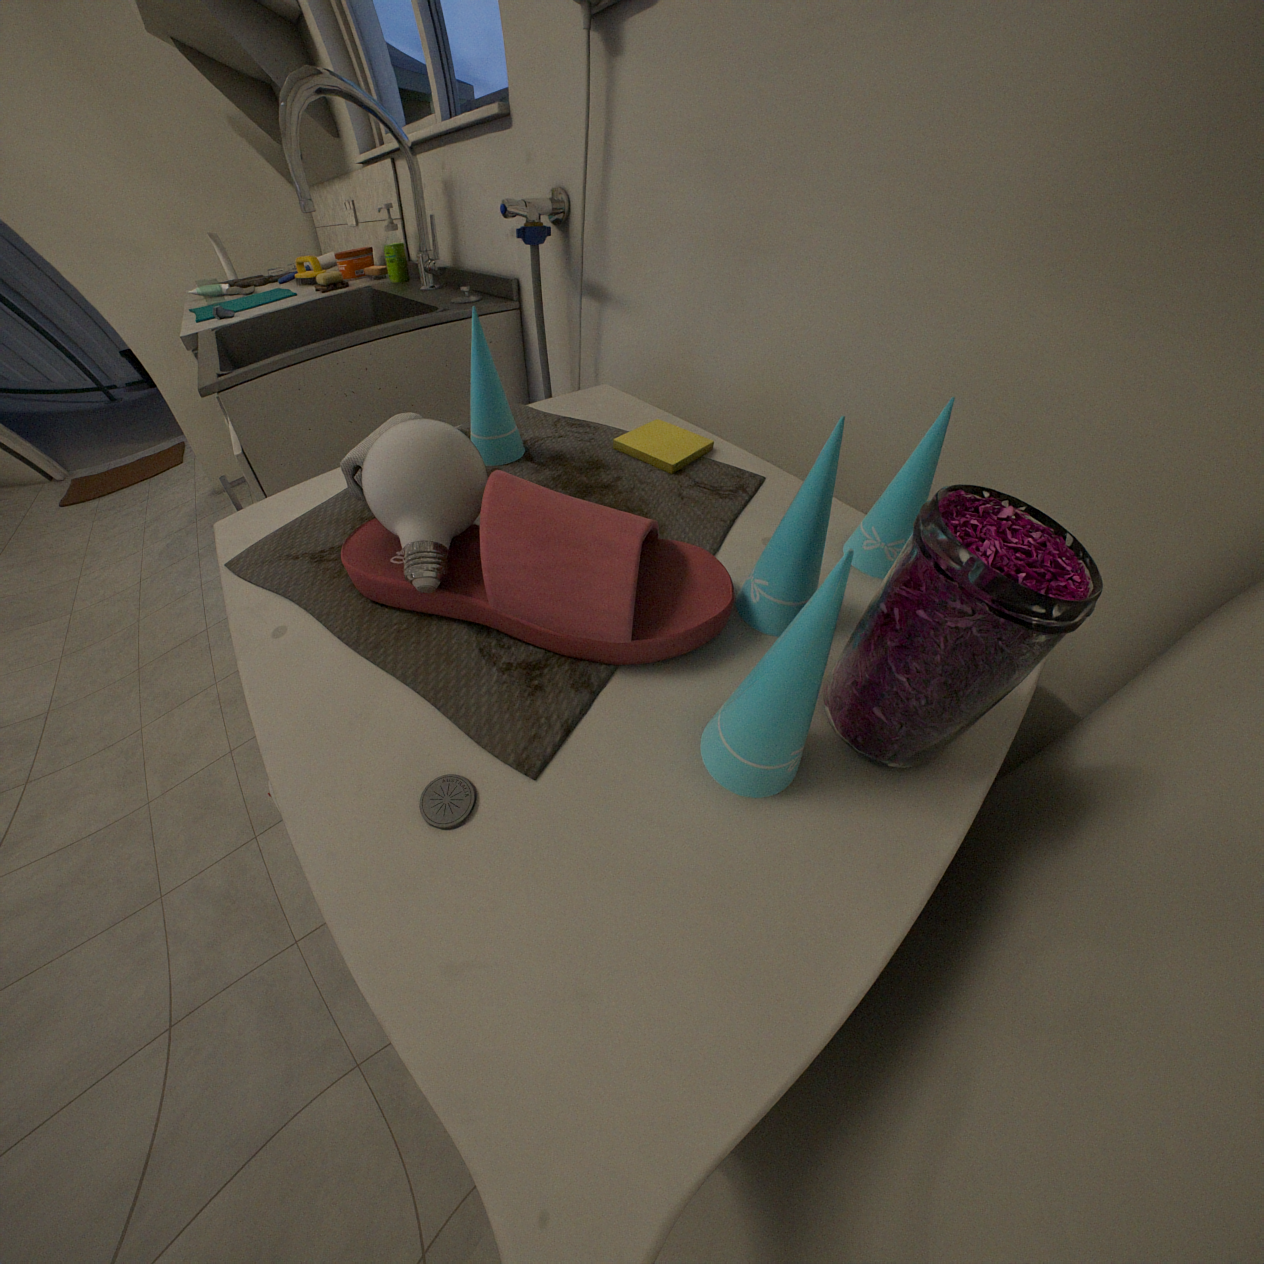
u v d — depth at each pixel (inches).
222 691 45.30
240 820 36.13
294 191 53.13
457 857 7.69
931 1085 7.50
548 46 16.34
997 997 8.25
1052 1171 4.94
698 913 7.37
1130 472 10.83
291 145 20.83
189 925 28.87
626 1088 5.48
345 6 29.33
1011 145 9.01
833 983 6.63
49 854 30.96
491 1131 4.85
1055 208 9.05
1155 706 10.71
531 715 9.72
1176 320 8.53
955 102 9.29
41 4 40.16
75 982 25.93
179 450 85.40
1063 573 6.20
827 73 10.70
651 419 20.15
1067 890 9.08
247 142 47.78
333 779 8.38
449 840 7.88
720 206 16.01
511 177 23.00
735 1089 5.51
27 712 39.78
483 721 9.53
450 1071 5.36
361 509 14.43
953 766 9.47
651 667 10.86
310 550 12.91
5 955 26.94
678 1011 6.32
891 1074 8.94
